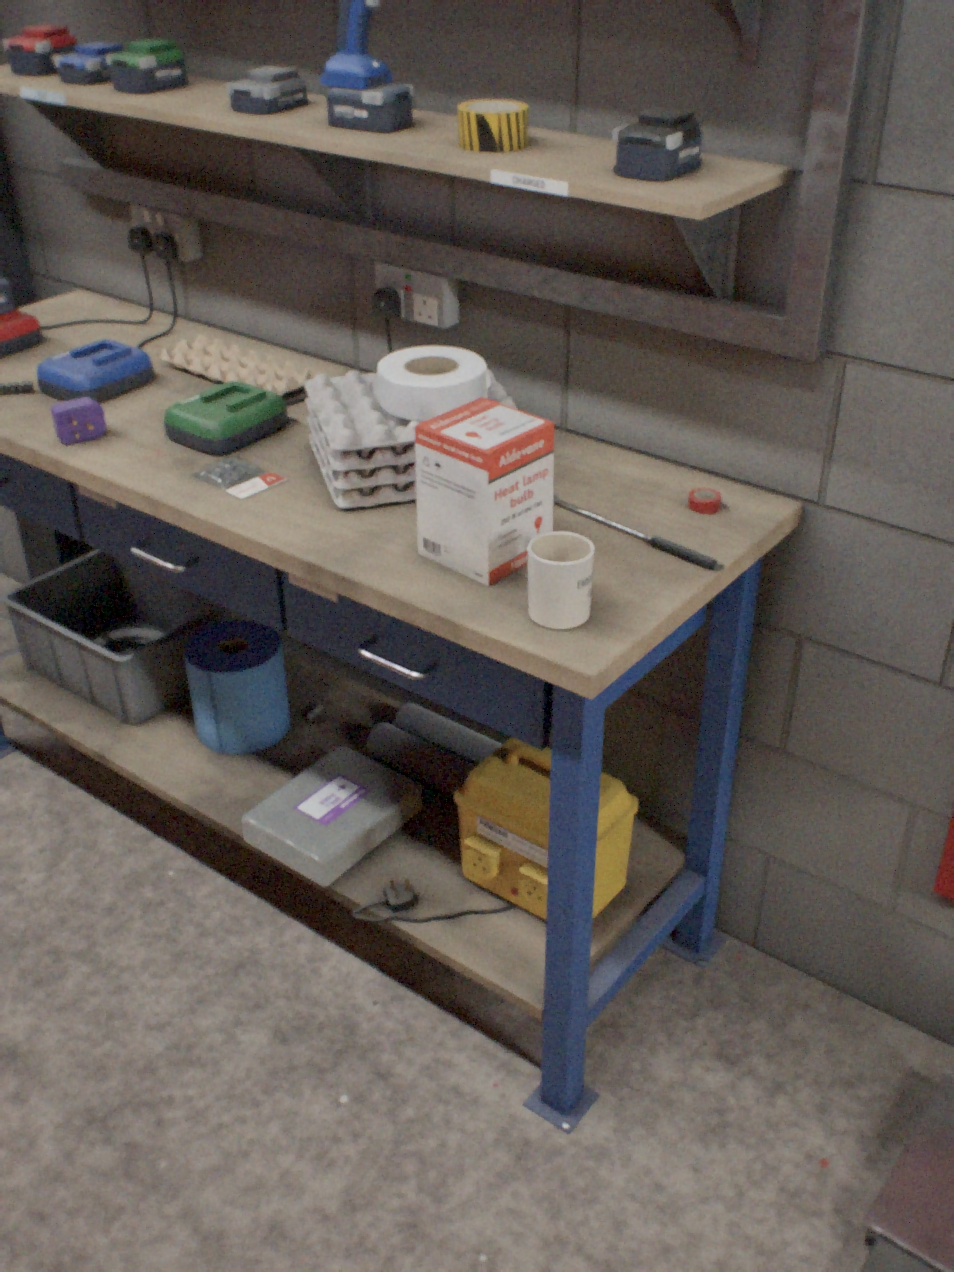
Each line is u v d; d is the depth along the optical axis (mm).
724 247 1748
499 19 1827
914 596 1826
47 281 2779
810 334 1704
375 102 1808
